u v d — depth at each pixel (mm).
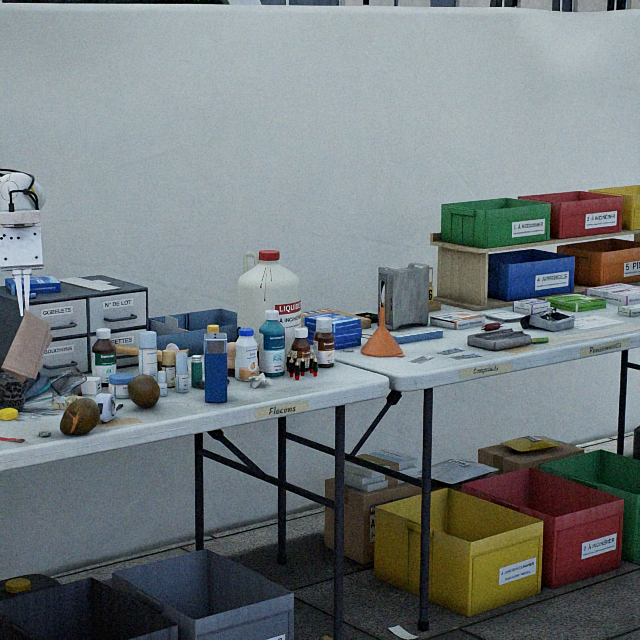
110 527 4435
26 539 4253
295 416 4815
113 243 4295
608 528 4549
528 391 5458
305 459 4868
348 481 4683
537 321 4460
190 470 4590
